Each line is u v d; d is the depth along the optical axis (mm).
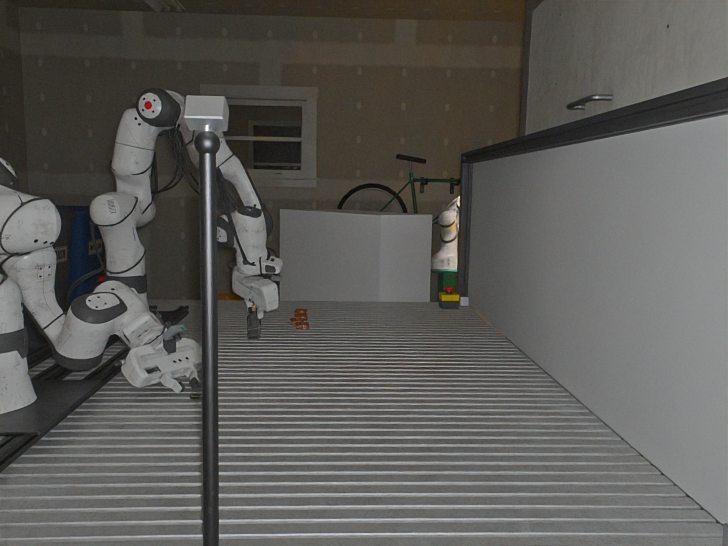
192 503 928
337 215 2865
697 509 952
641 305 1137
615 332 1240
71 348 1389
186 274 6150
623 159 1216
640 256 1143
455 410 1345
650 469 1074
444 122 6025
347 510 915
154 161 1992
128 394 1404
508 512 919
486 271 2288
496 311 2141
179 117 1845
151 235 6097
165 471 1030
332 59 5932
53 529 856
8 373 1188
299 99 5996
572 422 1283
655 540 856
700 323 956
